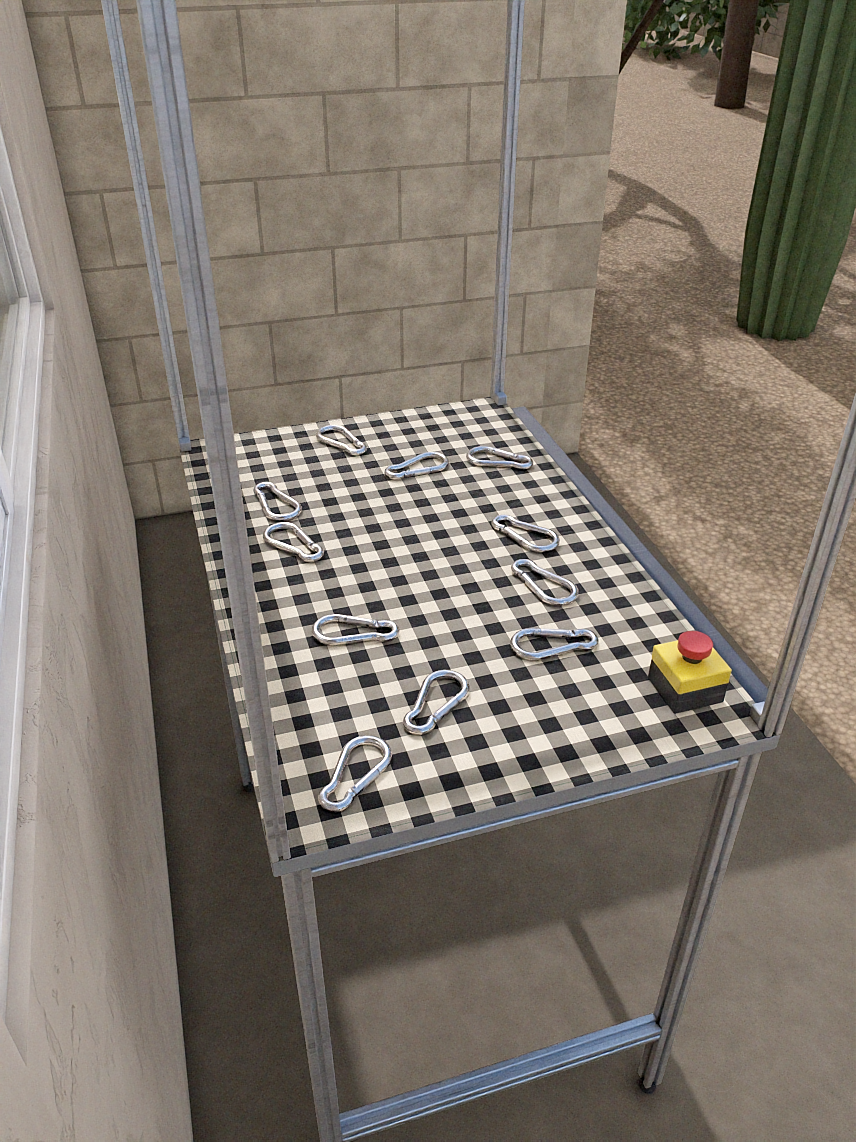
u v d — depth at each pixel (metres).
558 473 1.597
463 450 1.658
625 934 1.902
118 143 2.441
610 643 1.255
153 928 1.558
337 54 2.465
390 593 1.339
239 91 2.451
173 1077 1.472
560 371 3.205
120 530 2.373
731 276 4.919
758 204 4.054
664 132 7.435
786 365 4.068
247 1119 1.624
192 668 2.520
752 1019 1.764
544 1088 1.665
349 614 1.302
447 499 1.533
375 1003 1.788
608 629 1.277
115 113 2.401
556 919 1.928
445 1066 1.695
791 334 4.267
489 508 1.512
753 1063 1.700
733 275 4.930
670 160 6.762
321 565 1.391
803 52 3.641
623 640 1.259
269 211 2.642
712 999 1.794
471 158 2.715
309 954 1.123
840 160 3.794
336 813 1.033
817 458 3.445
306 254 2.739
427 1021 1.760
